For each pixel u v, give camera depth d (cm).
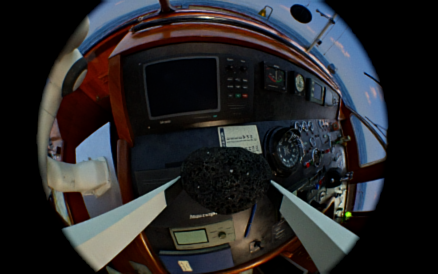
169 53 21.5
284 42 26.8
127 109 24.9
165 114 27.4
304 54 29.5
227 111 30.9
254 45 23.4
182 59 21.8
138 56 19.1
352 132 68.5
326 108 46.9
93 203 20.2
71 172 10.7
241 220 26.8
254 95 32.5
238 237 24.8
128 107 24.8
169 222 18.9
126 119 24.6
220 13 28.3
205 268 17.3
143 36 17.2
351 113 65.3
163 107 26.5
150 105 25.2
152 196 5.1
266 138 35.0
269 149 32.3
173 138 31.1
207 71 24.9
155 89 23.8
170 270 14.7
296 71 29.0
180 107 27.6
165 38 17.6
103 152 28.6
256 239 24.9
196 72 24.5
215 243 21.6
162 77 22.9
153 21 16.1
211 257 19.5
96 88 41.5
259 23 33.1
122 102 22.0
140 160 27.5
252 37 23.7
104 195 23.8
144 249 16.4
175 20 18.5
